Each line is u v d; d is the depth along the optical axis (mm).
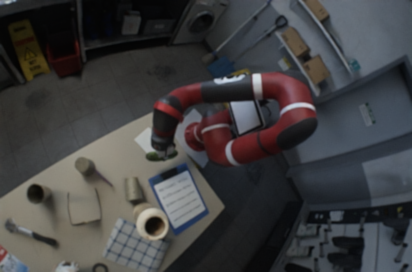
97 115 1246
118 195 589
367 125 1490
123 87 1478
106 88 1368
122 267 471
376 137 1445
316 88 1431
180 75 1959
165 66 1874
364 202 1554
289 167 2599
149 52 1805
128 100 1470
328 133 1921
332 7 1097
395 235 730
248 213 1804
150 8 1531
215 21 2066
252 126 618
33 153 815
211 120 685
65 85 1122
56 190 442
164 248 581
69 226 423
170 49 2019
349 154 1745
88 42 1164
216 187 1697
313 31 1351
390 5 708
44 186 383
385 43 903
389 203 1225
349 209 1518
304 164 2361
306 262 1300
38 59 861
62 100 1077
